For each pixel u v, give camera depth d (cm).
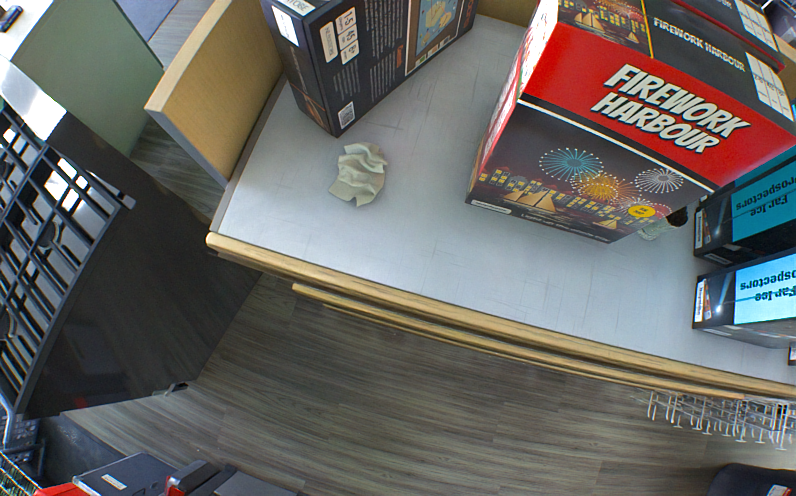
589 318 36.8
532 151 26.8
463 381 146.8
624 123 20.3
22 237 67.6
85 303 67.0
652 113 18.5
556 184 30.3
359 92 38.0
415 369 148.2
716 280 33.9
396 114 43.0
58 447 131.2
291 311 154.1
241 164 41.3
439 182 40.7
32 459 127.5
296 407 143.4
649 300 37.2
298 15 24.9
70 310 63.3
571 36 15.8
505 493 133.4
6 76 47.5
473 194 37.4
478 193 36.8
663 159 21.9
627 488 131.5
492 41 46.5
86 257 63.5
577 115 21.3
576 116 21.4
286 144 41.9
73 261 66.3
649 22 15.7
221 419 141.0
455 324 39.3
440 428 141.6
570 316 36.9
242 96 38.3
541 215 37.3
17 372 58.8
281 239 38.9
